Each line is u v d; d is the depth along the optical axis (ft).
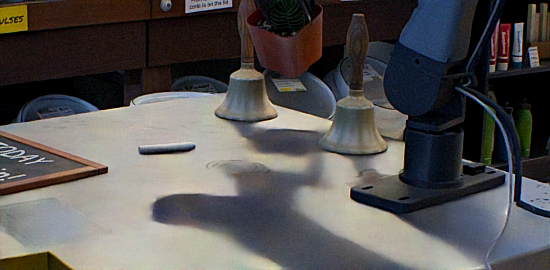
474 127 12.902
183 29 9.991
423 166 3.997
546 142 14.350
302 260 3.414
